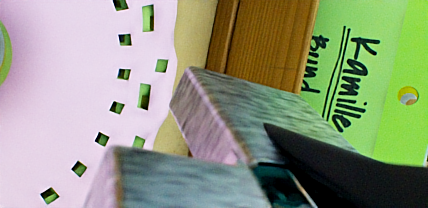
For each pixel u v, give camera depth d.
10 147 0.144
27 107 0.150
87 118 0.163
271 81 0.251
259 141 0.065
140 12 0.165
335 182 0.053
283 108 0.086
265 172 0.060
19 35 0.146
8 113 0.146
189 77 0.081
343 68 0.263
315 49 0.267
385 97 0.259
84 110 0.163
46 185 0.149
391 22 0.257
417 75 0.255
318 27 0.266
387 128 0.259
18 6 0.141
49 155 0.152
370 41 0.260
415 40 0.254
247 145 0.061
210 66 0.274
